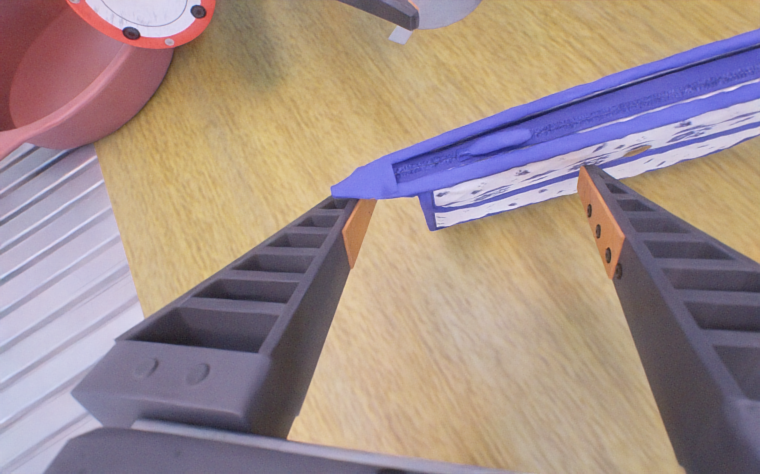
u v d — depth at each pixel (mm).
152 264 335
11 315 354
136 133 387
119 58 334
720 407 60
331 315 107
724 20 289
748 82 115
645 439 222
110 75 332
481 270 272
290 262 107
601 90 113
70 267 360
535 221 274
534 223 274
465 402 249
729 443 58
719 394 60
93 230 364
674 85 115
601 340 242
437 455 243
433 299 273
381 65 346
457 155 120
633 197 114
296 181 328
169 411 71
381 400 260
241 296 102
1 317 367
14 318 352
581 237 264
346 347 276
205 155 359
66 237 372
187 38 256
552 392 240
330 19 376
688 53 109
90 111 356
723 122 141
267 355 75
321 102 348
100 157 388
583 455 226
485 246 276
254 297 101
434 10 350
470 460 238
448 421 247
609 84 111
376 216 302
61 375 323
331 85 351
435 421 249
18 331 347
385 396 260
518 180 139
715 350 68
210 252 325
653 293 82
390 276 285
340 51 361
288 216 319
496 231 278
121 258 347
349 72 351
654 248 96
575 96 112
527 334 253
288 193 326
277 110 356
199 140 366
